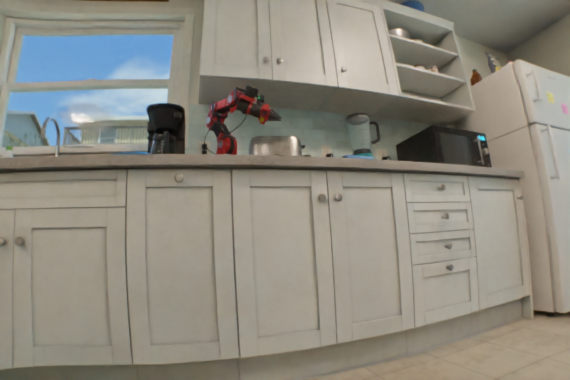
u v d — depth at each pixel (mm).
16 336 894
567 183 1621
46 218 987
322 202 1286
